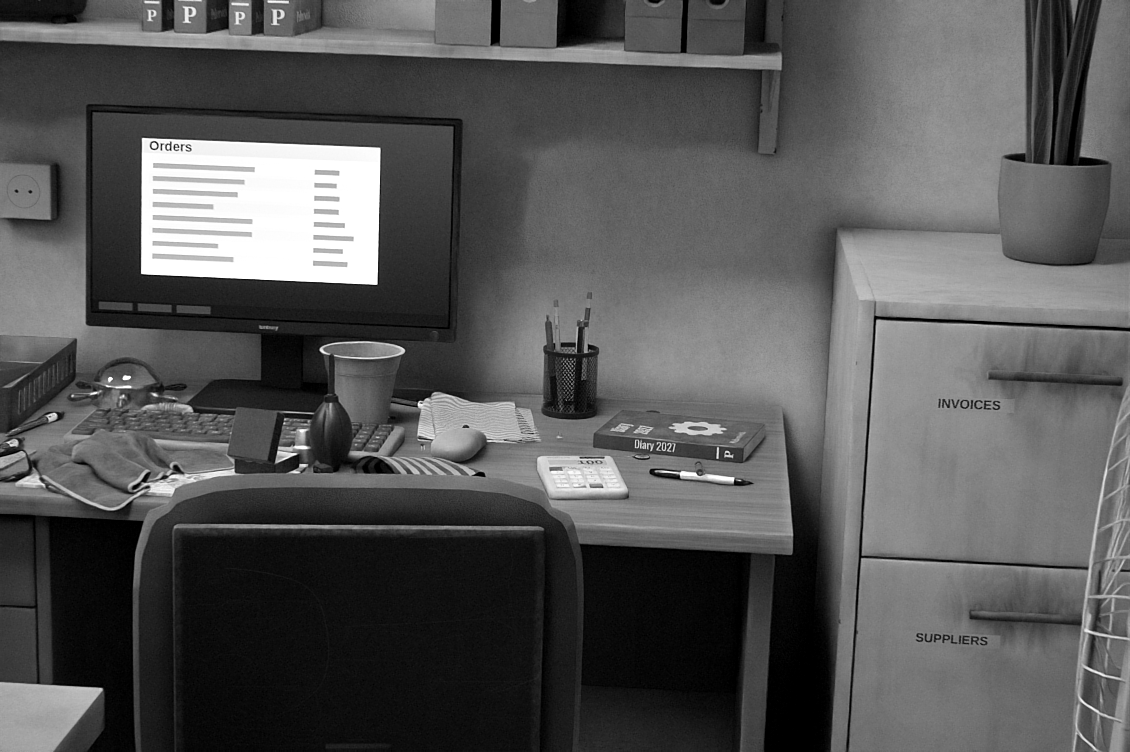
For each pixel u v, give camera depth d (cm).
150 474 268.2
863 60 312.0
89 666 288.0
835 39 311.6
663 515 264.0
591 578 325.7
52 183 322.5
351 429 277.6
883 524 264.9
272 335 318.3
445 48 286.2
